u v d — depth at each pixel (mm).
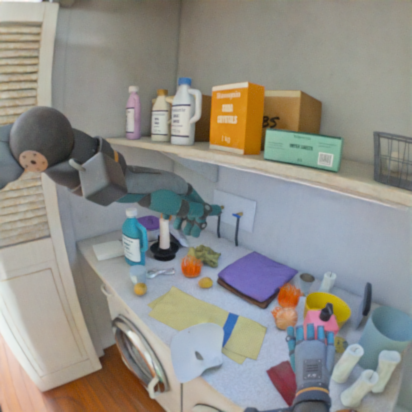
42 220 857
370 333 461
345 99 707
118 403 1022
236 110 592
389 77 570
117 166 150
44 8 603
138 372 1026
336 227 826
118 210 1275
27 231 818
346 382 435
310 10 690
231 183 1173
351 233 783
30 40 624
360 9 555
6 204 738
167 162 1434
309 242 921
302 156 474
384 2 482
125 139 1016
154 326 662
